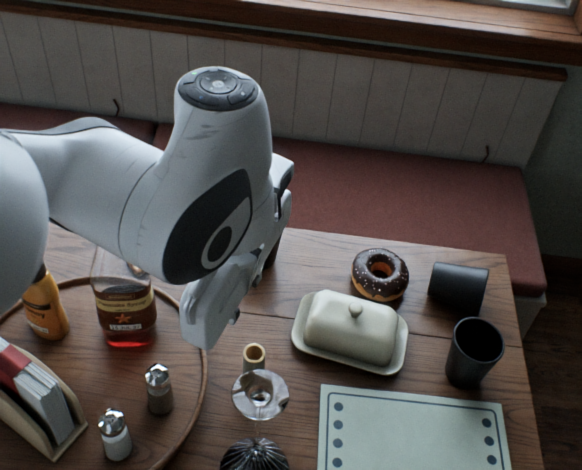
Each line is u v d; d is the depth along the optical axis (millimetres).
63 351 964
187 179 509
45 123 1816
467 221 1699
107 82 1796
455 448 952
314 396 994
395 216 1690
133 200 509
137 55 1725
